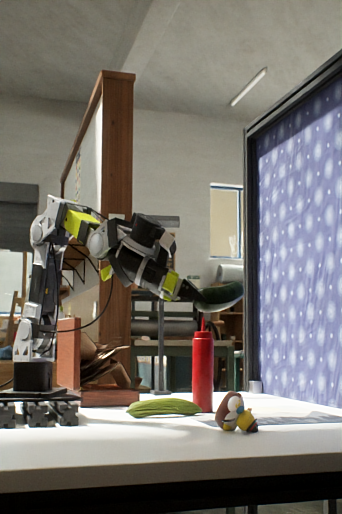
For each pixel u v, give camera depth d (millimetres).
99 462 941
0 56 7728
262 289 2208
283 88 8653
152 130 9483
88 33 7133
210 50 7532
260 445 1103
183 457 986
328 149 1805
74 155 4706
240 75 8238
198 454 1013
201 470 971
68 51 7582
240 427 1257
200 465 971
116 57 7482
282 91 8758
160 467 952
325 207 1811
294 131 2011
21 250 8807
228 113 9620
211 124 9766
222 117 9795
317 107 1874
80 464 925
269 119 2104
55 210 1417
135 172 9351
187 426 1340
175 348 3374
